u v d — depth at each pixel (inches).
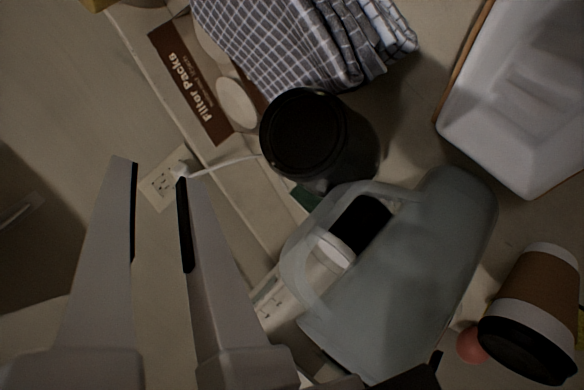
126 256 2.33
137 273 20.41
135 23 15.40
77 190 16.68
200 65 16.57
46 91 14.36
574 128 5.31
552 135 5.88
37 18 13.50
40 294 16.15
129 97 17.60
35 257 15.64
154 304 21.69
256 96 14.97
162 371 23.09
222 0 8.50
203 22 10.04
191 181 3.68
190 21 15.35
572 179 6.95
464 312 16.37
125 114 17.71
